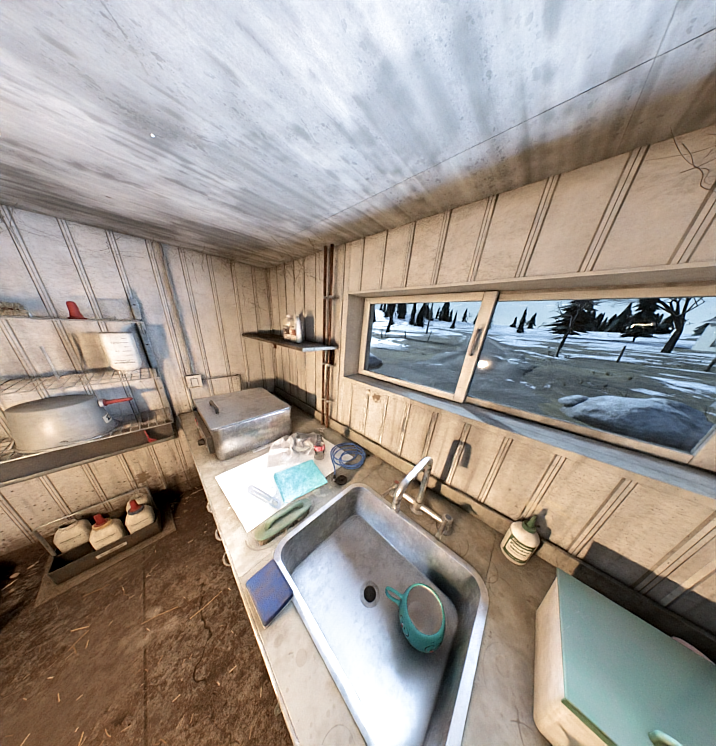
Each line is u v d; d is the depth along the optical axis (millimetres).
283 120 347
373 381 1014
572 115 311
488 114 317
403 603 533
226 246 1003
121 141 412
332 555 694
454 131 348
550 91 282
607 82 268
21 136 415
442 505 747
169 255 1053
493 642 425
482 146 373
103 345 882
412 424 837
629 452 517
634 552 472
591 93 282
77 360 942
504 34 231
